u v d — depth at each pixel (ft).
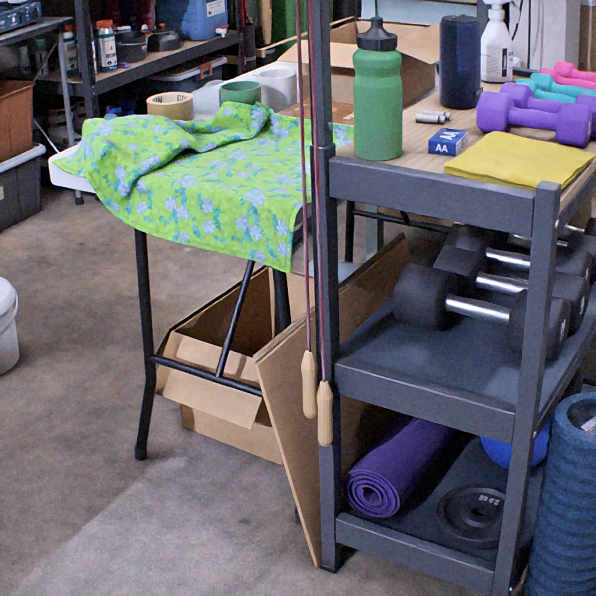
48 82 11.185
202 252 10.044
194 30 12.641
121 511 6.318
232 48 13.807
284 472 6.659
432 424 5.828
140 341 8.404
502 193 4.014
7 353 7.957
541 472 5.835
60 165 5.467
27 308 9.064
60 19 10.354
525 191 4.003
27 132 10.823
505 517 4.776
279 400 5.430
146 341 6.408
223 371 6.230
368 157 4.508
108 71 11.283
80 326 8.695
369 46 4.262
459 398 4.628
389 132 4.440
